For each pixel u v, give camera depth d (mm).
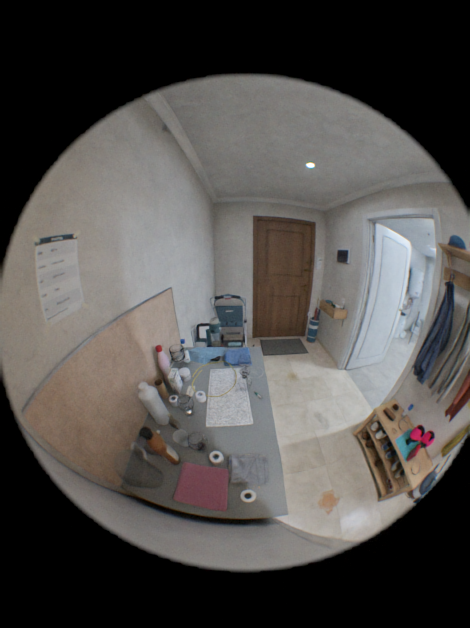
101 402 274
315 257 2314
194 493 237
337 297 2051
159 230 641
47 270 112
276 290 2559
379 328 1653
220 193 1673
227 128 411
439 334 413
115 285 396
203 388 688
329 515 319
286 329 2886
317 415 1338
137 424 417
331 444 988
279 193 1650
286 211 1994
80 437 141
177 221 838
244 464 354
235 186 1468
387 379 1576
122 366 412
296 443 1077
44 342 118
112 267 367
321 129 298
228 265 2369
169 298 827
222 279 2463
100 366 305
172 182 622
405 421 587
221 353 961
